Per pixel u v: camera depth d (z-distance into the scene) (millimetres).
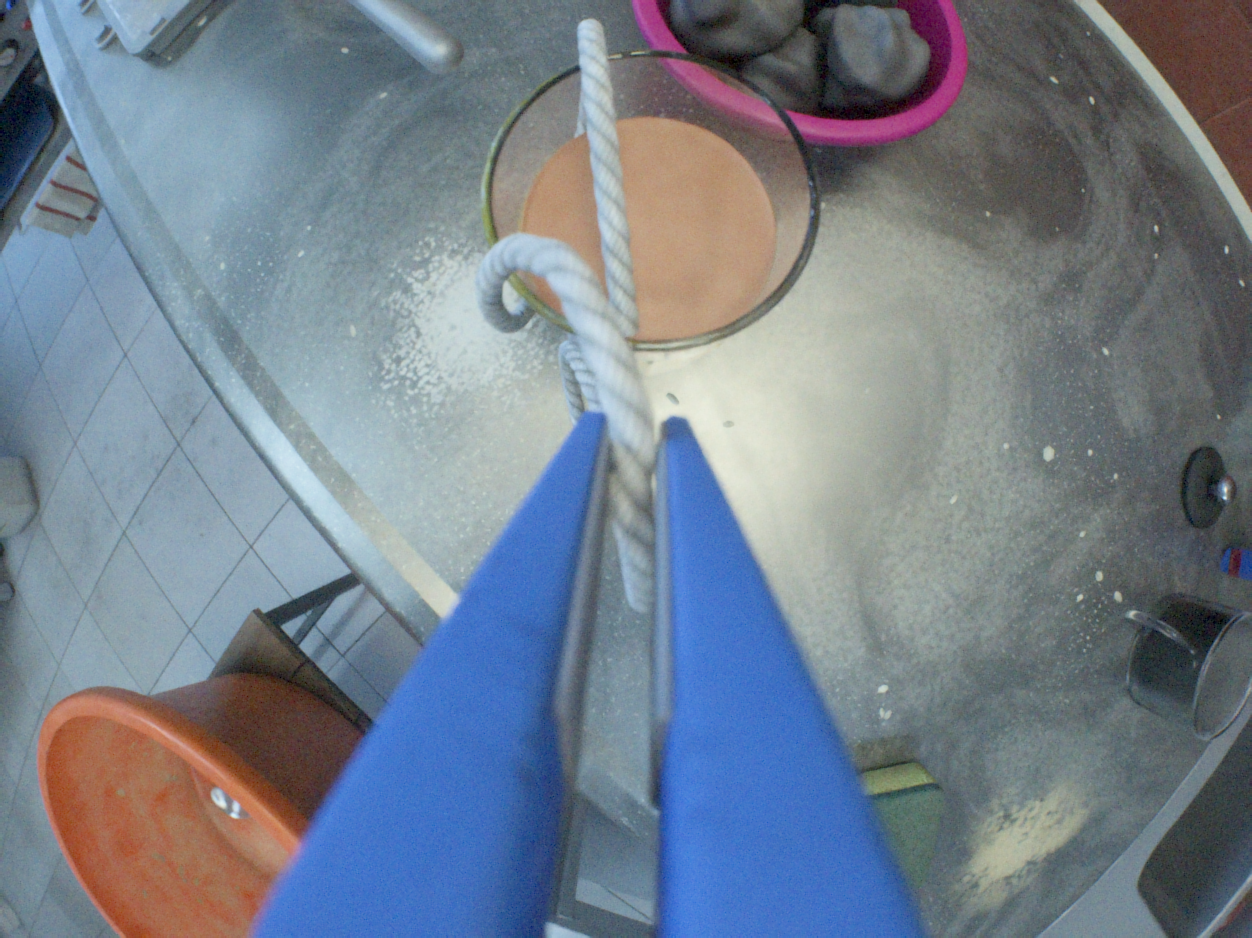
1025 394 294
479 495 294
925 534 296
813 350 293
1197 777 305
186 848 692
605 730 299
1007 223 291
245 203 288
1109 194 290
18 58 408
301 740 638
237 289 290
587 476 84
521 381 293
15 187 621
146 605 1201
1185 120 281
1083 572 298
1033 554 297
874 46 205
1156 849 491
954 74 219
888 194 290
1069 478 296
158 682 1208
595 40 136
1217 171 284
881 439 294
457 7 285
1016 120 289
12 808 1230
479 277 138
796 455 295
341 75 286
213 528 1195
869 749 300
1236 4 160
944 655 298
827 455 295
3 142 622
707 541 71
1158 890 435
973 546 296
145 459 1189
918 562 297
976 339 293
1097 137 289
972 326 293
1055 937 308
